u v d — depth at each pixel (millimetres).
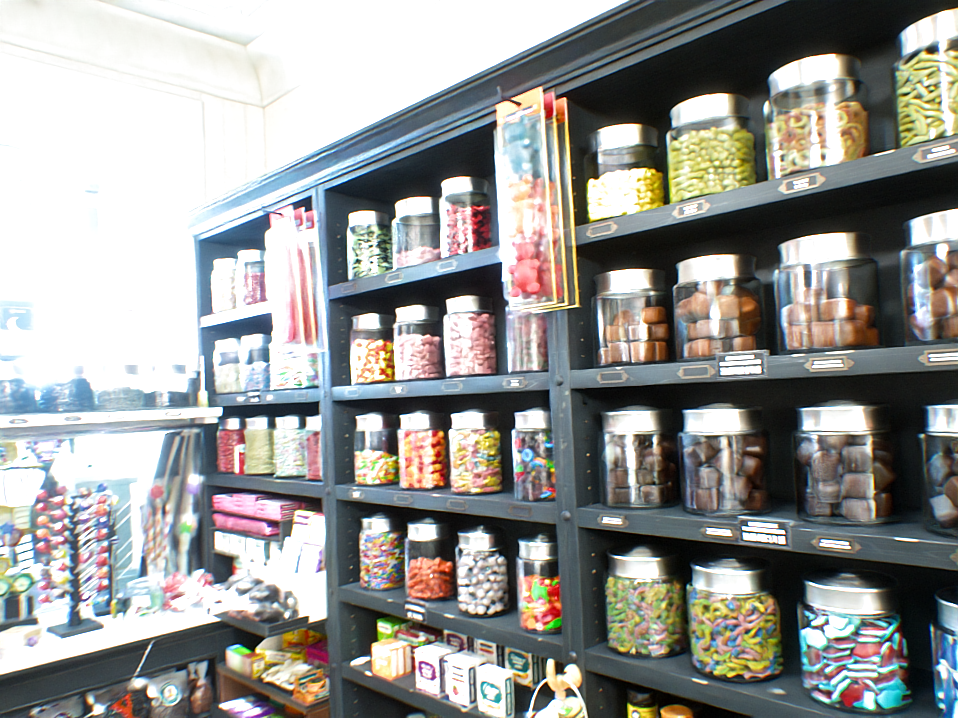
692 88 1692
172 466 2936
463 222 1960
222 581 2954
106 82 2839
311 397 2415
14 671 2284
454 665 1950
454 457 1973
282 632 2259
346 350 2379
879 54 1514
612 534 1735
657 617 1606
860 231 1538
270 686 2476
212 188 3095
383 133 2070
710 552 1772
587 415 1701
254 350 3131
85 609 2846
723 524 1411
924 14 1399
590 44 1583
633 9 1479
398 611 2099
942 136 1190
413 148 2051
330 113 2914
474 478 1930
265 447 2742
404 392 2078
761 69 1607
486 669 1882
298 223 2295
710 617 1454
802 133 1330
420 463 2082
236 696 2720
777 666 1444
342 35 2806
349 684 2310
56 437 2647
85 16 2707
